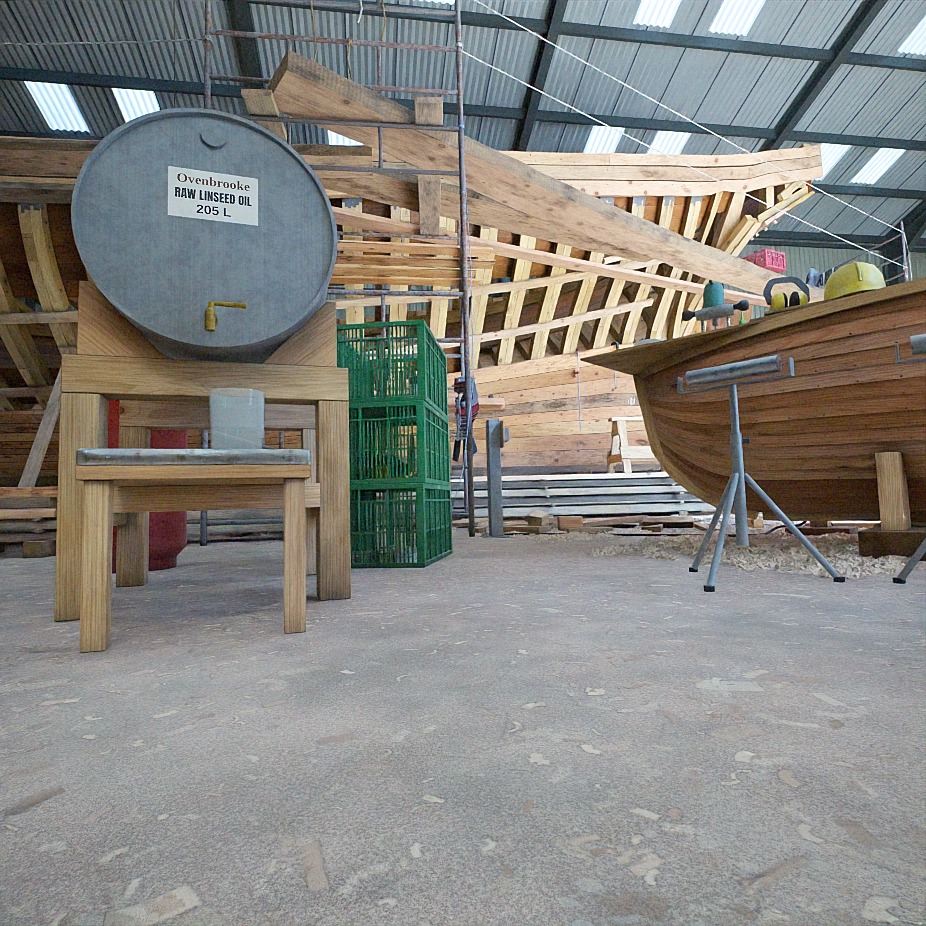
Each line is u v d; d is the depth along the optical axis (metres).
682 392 1.807
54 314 5.960
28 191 5.051
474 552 2.812
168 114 1.398
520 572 1.992
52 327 6.090
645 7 11.819
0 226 5.683
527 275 7.193
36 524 3.290
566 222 5.778
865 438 2.218
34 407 9.860
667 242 6.269
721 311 2.647
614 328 10.293
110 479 1.048
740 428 2.617
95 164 1.346
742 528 1.663
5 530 3.576
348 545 1.540
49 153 4.483
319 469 1.533
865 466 2.287
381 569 2.199
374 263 5.249
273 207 1.468
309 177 1.504
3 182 4.974
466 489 5.935
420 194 5.302
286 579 1.138
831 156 15.595
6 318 5.921
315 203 1.503
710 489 2.955
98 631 1.030
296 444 7.991
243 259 1.434
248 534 5.213
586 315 8.076
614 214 5.713
